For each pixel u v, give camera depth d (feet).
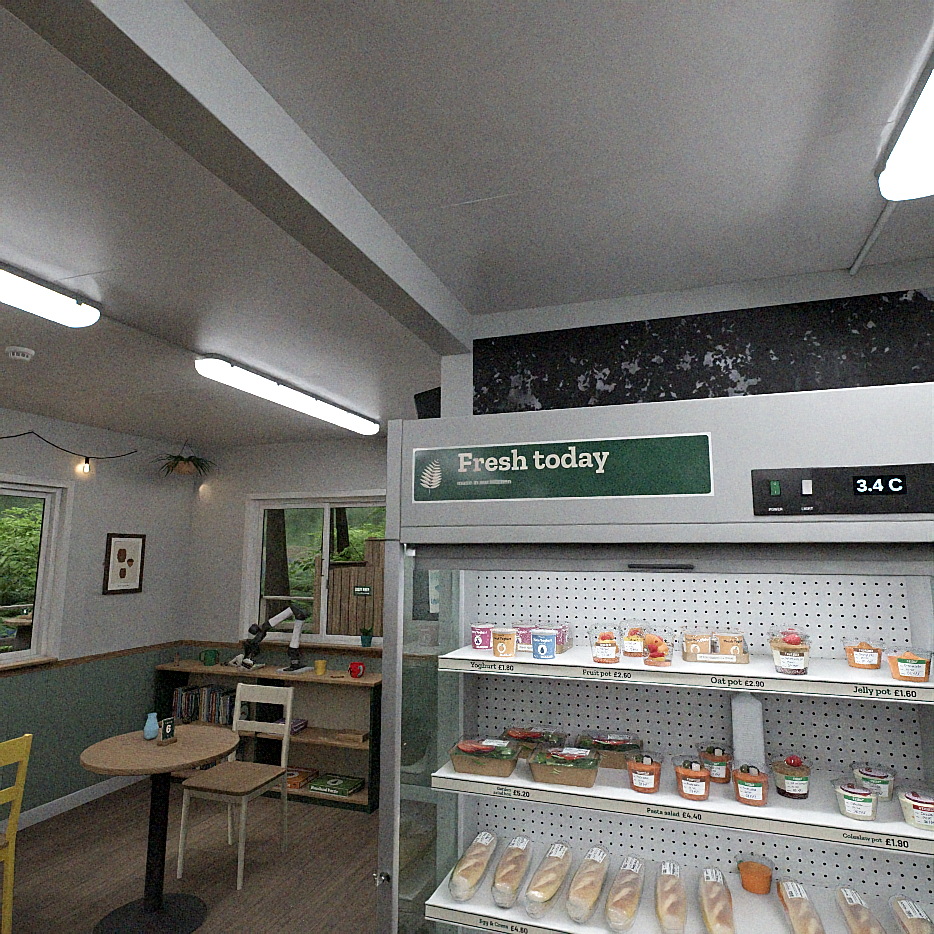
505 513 4.579
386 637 4.754
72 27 2.826
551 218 5.298
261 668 14.947
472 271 6.299
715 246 5.771
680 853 5.594
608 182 4.781
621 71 3.680
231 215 5.267
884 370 5.973
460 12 3.282
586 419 4.477
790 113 4.026
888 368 5.964
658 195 4.953
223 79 3.470
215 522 16.551
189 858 11.117
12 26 3.379
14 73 3.711
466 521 4.670
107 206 5.136
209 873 10.600
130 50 2.955
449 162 4.543
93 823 12.537
